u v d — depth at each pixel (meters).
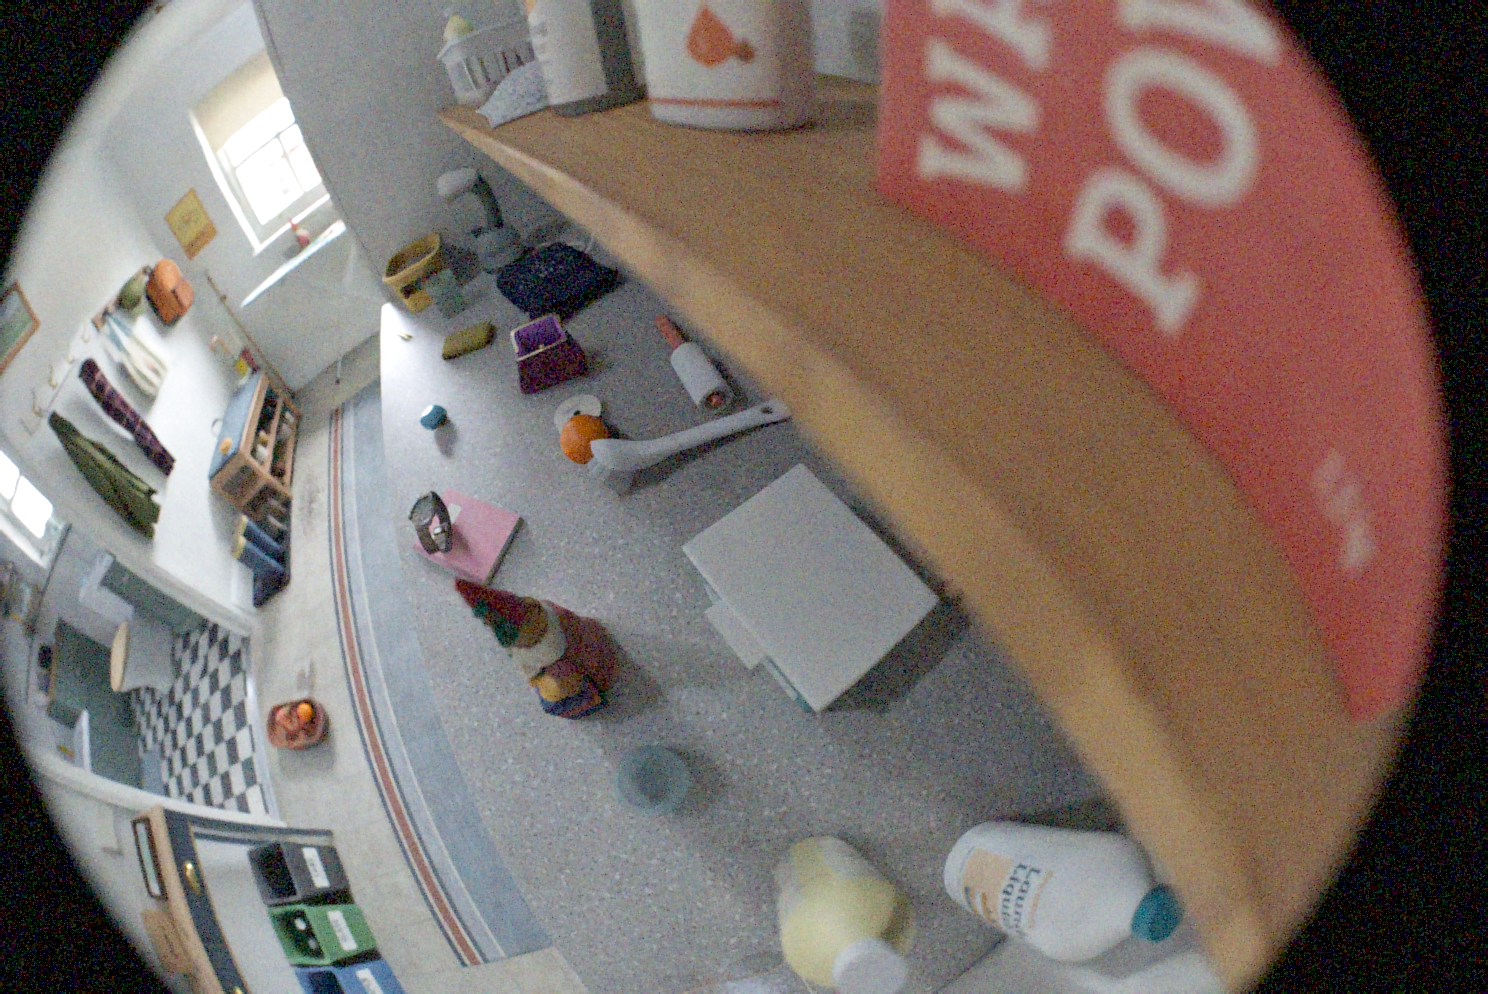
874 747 0.391
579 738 0.423
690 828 0.366
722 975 0.249
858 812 0.357
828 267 0.087
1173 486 0.052
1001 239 0.081
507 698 0.450
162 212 0.914
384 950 0.723
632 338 0.749
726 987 0.261
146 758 0.895
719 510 0.555
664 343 0.732
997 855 0.241
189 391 1.406
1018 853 0.219
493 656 0.478
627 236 0.117
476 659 0.476
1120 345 0.066
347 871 0.893
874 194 0.108
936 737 0.386
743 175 0.121
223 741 1.109
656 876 0.339
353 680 1.324
